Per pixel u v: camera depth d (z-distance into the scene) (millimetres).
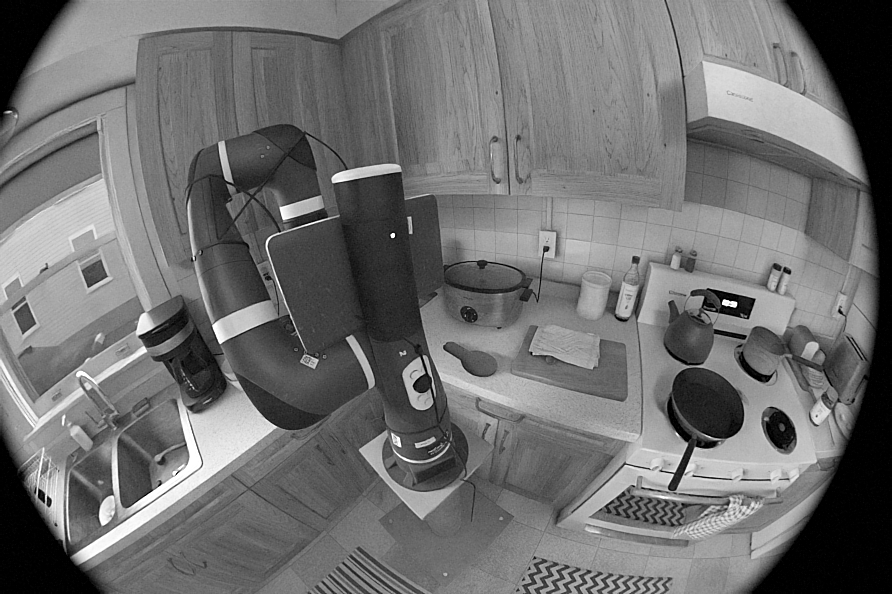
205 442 496
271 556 541
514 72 546
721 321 552
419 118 780
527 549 705
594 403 549
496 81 587
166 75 350
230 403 653
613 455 530
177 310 571
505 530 824
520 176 680
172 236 520
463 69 619
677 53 265
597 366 638
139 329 473
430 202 375
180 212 531
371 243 272
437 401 409
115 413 425
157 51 282
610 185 540
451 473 461
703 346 496
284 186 395
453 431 553
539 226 1004
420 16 590
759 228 405
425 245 387
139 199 552
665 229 687
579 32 392
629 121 438
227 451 485
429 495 424
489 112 644
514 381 683
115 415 423
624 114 438
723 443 273
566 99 508
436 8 550
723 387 374
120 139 407
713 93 207
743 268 495
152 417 546
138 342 622
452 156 778
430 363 386
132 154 478
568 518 675
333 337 318
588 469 606
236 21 427
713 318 575
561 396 599
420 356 345
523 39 486
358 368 360
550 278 1066
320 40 734
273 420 296
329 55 800
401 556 752
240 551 436
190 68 402
